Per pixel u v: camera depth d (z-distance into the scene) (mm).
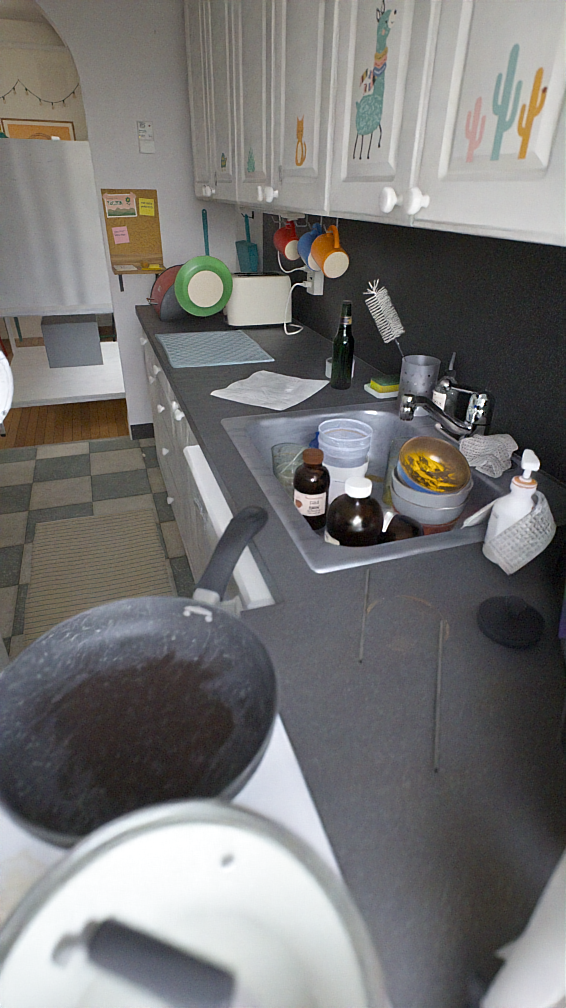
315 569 782
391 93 840
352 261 1711
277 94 1279
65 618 1987
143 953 216
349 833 465
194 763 468
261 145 1438
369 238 1587
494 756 531
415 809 484
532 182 608
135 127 2607
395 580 767
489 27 633
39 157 2739
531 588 757
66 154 2767
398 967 385
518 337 1085
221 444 1163
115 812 430
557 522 902
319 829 455
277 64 1251
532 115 594
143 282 2965
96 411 3819
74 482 2905
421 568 793
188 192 2816
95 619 570
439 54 722
